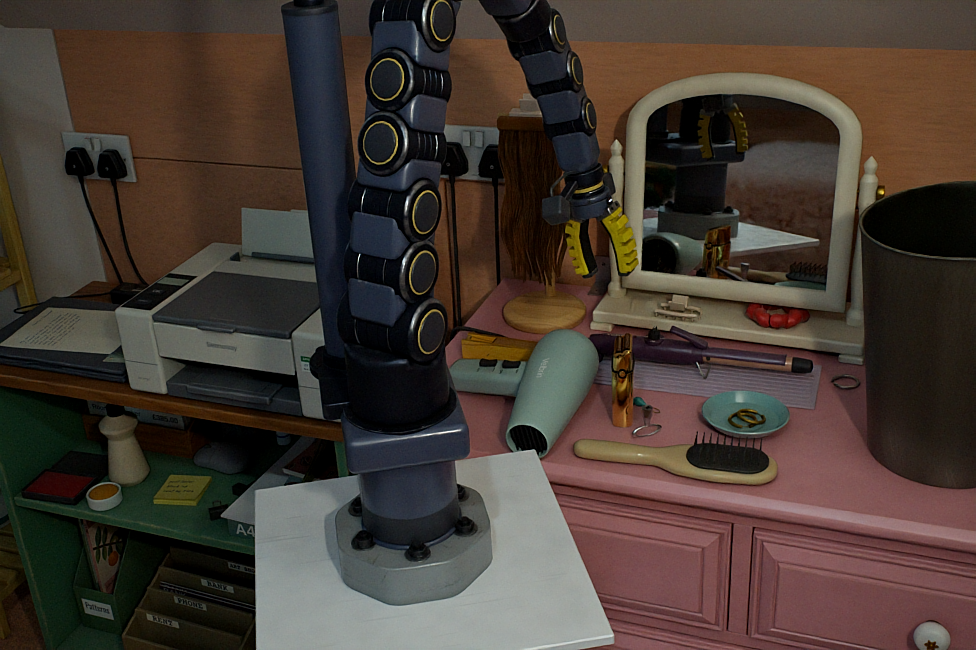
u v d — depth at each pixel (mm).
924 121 1582
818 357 1602
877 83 1583
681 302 1648
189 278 1858
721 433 1443
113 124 2108
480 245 1929
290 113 1957
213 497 2036
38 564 2161
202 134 2044
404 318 1059
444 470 1142
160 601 2195
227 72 1968
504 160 1630
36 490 2066
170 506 2019
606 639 1094
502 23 1190
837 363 1584
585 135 1287
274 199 2046
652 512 1395
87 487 2067
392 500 1136
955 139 1577
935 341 1212
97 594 2225
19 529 2104
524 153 1615
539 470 1352
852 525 1278
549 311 1744
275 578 1203
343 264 1077
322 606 1158
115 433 2028
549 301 1775
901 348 1241
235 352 1714
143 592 2295
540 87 1266
